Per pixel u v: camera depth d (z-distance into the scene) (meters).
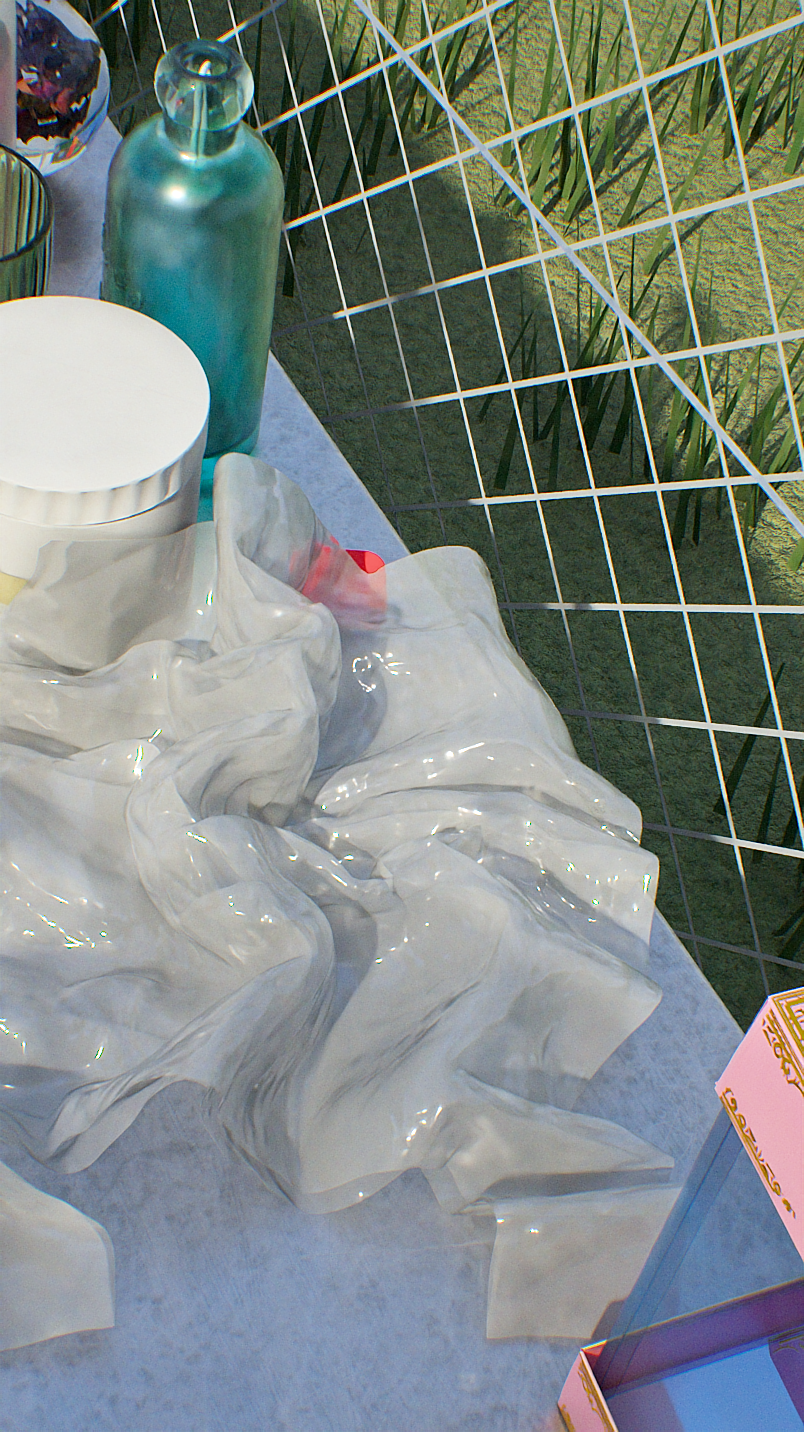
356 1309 0.614
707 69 2.533
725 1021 0.695
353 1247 0.626
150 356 0.724
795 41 2.454
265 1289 0.614
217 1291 0.611
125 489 0.687
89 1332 0.598
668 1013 0.694
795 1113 0.437
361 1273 0.621
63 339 0.723
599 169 2.327
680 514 2.083
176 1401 0.589
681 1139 0.665
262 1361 0.600
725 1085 0.463
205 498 0.815
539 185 2.378
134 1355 0.596
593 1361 0.585
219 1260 0.617
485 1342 0.613
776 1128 0.445
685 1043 0.688
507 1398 0.603
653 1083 0.676
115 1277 0.610
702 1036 0.690
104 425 0.699
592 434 2.160
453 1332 0.613
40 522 0.689
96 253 0.898
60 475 0.681
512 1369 0.609
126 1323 0.601
